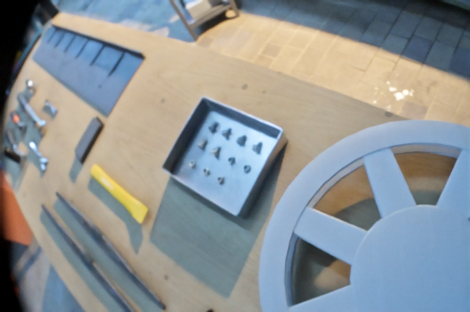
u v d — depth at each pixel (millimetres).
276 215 402
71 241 441
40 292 1376
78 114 536
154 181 478
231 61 542
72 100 552
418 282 368
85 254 428
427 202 456
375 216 452
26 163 510
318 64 1784
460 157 416
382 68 1759
